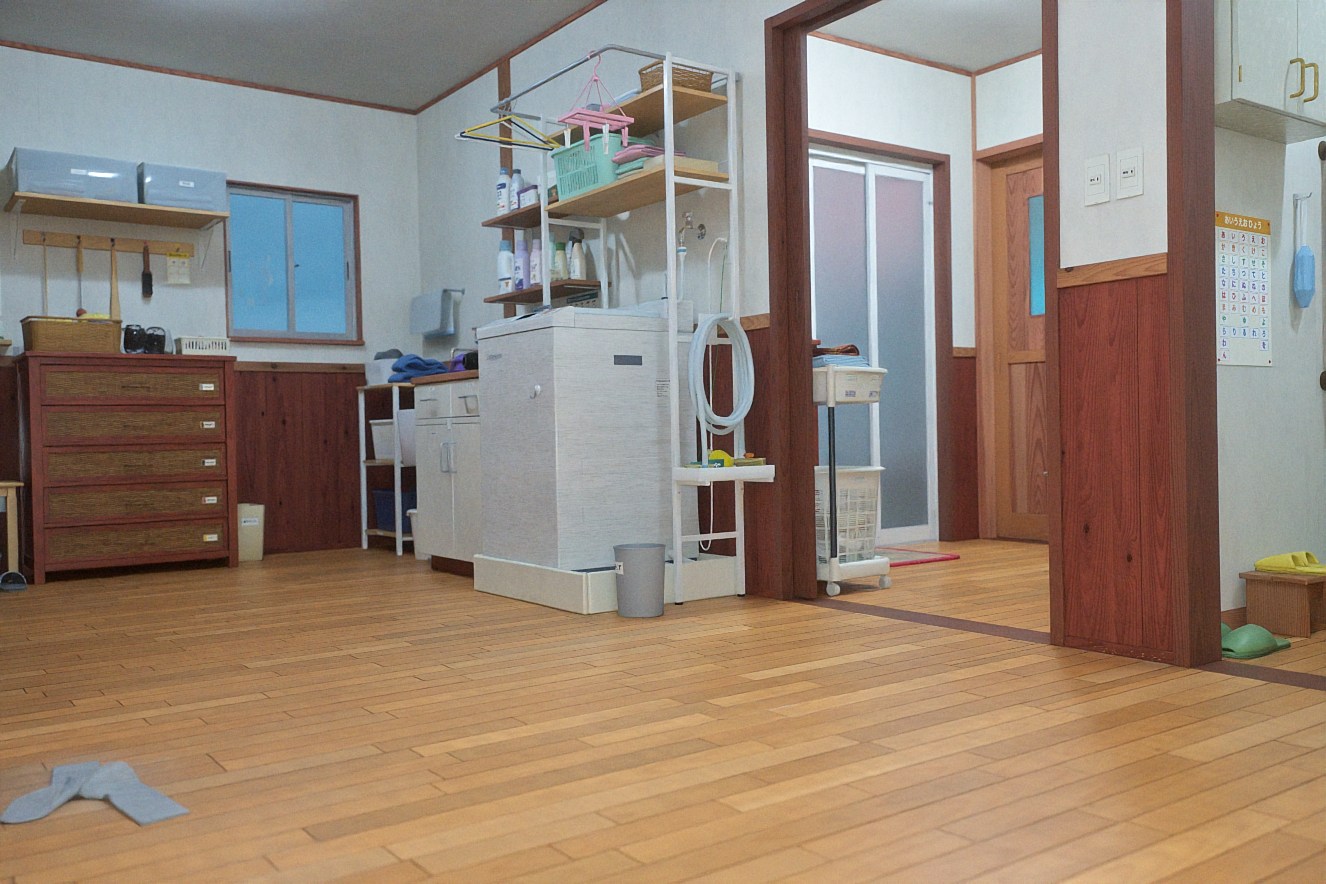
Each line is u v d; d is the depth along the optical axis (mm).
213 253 5607
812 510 3810
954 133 5696
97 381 4894
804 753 2019
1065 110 2918
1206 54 2713
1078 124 2889
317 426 5899
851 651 2932
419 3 4704
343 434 5981
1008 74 5599
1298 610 3030
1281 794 1764
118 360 4927
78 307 5257
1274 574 3094
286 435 5805
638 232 4507
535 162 5169
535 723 2270
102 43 5132
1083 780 1843
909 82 5500
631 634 3244
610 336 3897
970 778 1860
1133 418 2774
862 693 2466
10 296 5099
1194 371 2684
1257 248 3221
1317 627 3167
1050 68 2935
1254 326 3211
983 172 5791
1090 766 1917
